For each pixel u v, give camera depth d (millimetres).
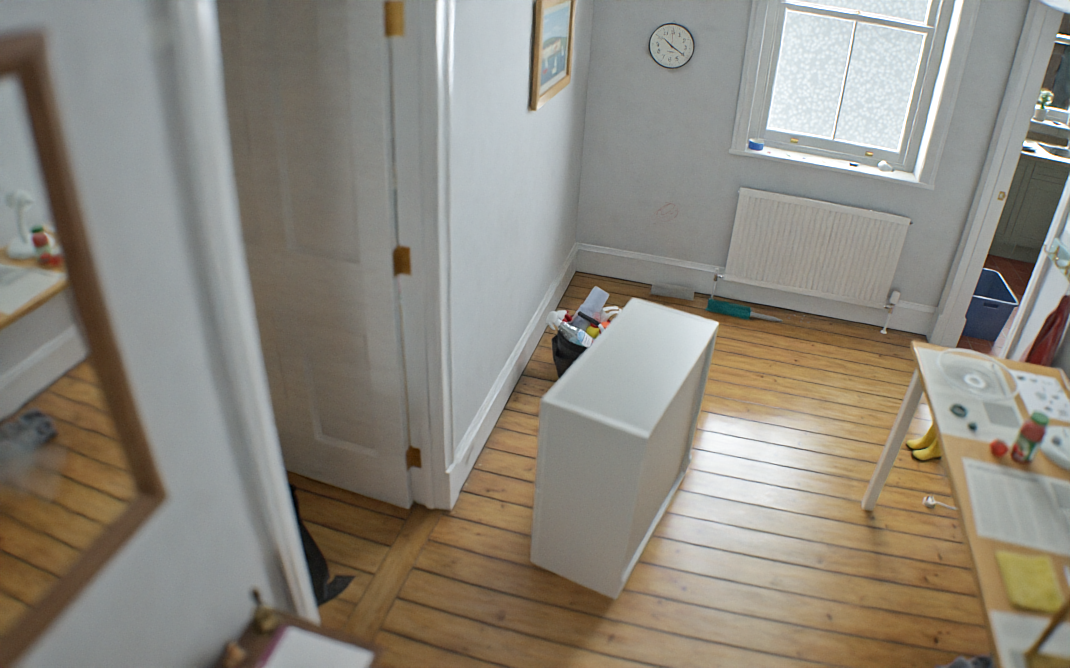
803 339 4018
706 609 2415
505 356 3306
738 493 2928
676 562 2601
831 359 3847
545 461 2300
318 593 2378
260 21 1931
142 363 1039
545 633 2314
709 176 4067
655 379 2305
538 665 2205
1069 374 2370
